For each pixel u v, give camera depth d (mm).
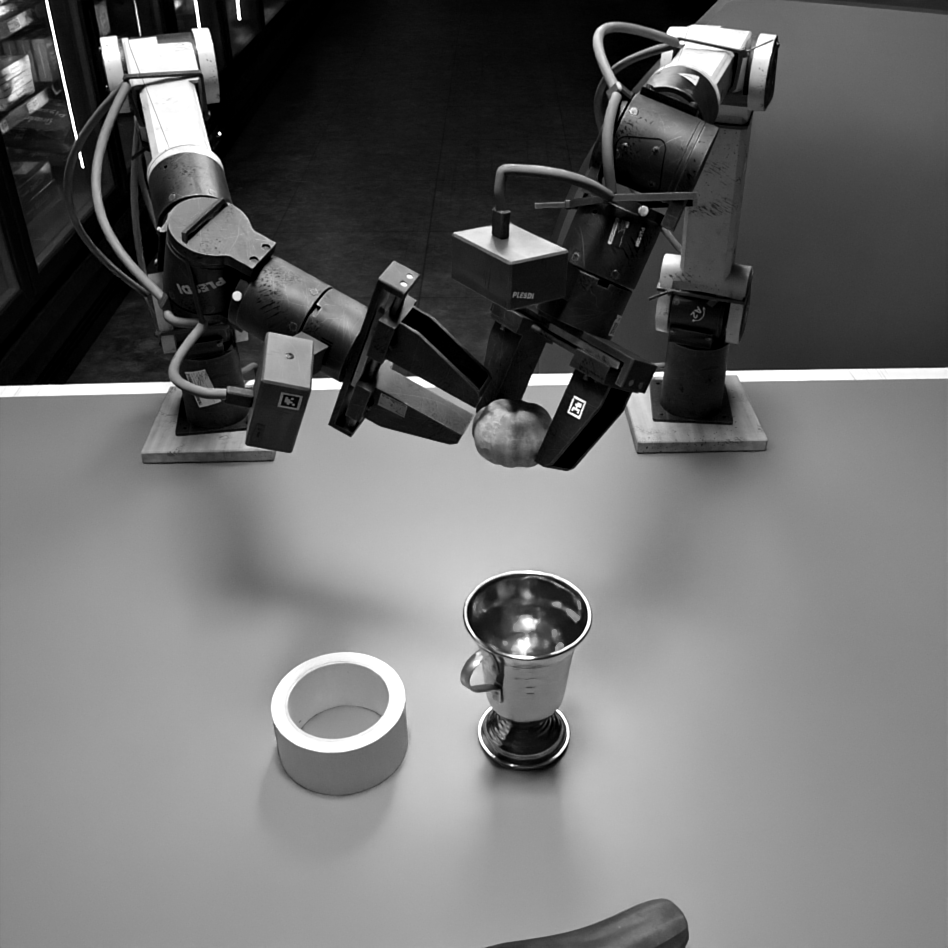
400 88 5793
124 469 1092
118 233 3224
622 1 8000
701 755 770
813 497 1040
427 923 659
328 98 5631
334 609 908
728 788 745
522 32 7034
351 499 1044
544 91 5713
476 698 820
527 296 624
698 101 682
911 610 899
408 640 875
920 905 664
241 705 815
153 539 992
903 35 1552
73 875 688
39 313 2679
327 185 4435
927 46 1546
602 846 705
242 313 701
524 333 724
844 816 723
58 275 2804
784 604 908
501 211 632
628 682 833
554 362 2160
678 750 774
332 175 4545
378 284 662
